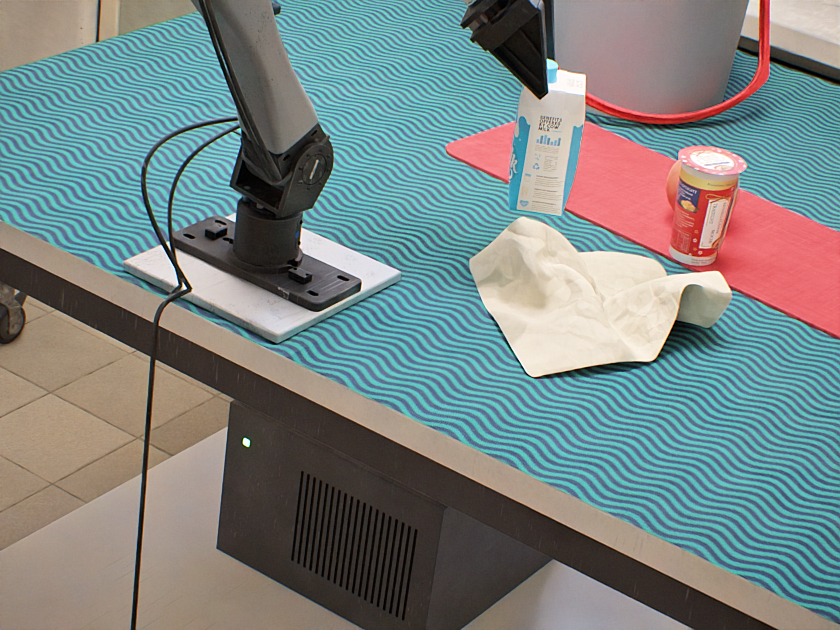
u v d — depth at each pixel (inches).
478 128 94.98
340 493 101.98
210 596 105.04
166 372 142.67
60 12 150.87
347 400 72.74
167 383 141.37
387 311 77.94
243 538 107.23
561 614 107.54
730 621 66.46
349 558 103.08
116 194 83.92
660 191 90.88
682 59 96.72
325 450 101.68
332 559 103.84
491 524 71.16
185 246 79.08
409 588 101.31
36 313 147.67
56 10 151.04
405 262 81.80
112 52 97.50
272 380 74.61
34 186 83.61
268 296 76.87
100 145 87.97
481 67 101.96
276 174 75.18
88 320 80.04
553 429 71.77
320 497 102.92
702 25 96.13
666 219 88.32
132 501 111.71
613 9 95.34
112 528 109.24
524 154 80.31
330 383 72.96
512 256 79.18
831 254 87.30
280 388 75.07
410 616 101.89
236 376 76.21
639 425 72.77
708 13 95.92
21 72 93.94
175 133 75.11
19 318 142.56
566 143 80.00
